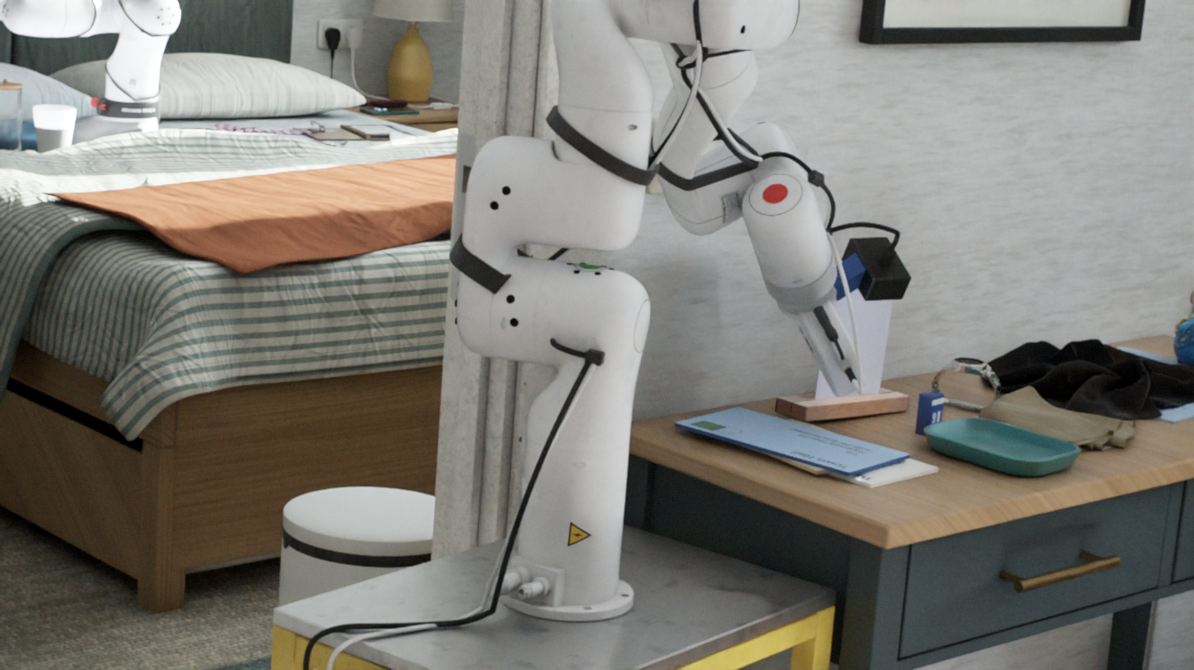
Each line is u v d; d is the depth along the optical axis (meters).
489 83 2.409
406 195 4.713
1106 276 3.109
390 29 6.888
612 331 2.144
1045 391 2.782
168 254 4.246
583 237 2.148
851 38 2.690
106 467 4.248
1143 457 2.575
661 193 2.537
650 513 2.546
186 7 6.328
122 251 4.240
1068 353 2.849
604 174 2.129
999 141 2.904
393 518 3.364
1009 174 2.930
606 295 2.149
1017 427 2.571
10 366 4.341
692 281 2.605
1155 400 2.776
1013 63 2.889
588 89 2.119
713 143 2.581
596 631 2.174
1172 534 2.628
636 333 2.162
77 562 4.393
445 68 7.051
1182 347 2.998
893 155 2.780
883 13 2.683
